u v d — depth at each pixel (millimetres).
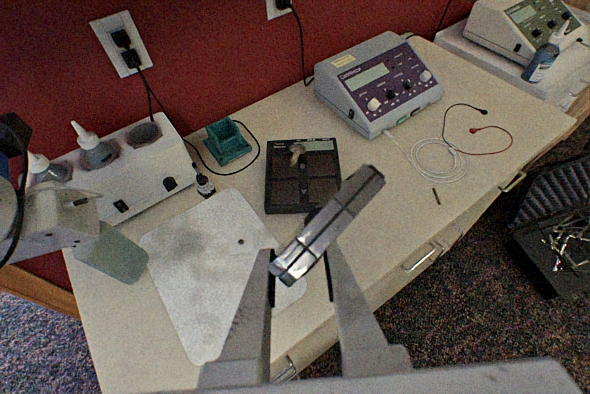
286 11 756
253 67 817
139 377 509
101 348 537
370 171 140
